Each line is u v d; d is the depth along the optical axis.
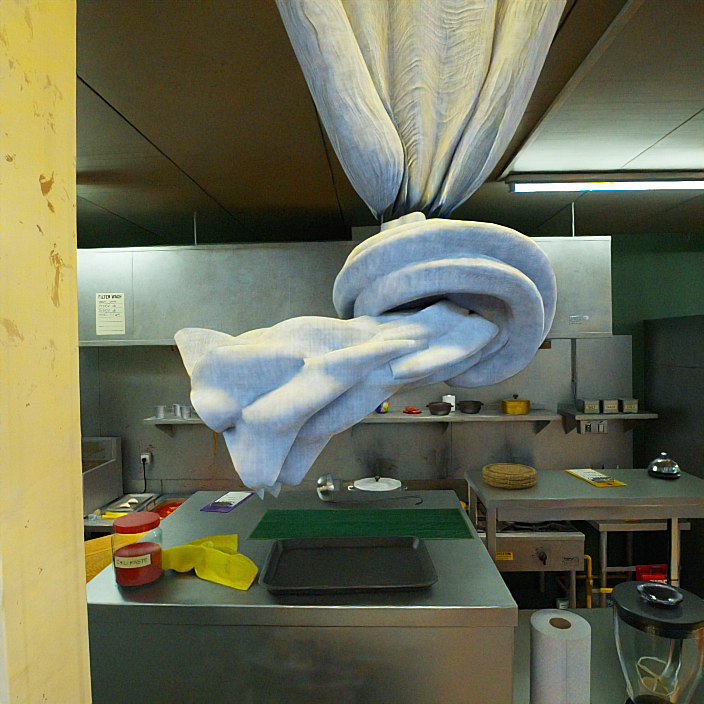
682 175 2.041
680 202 2.511
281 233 3.117
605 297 2.422
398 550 1.105
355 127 0.388
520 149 1.766
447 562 1.045
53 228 0.322
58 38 0.326
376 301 0.358
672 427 2.951
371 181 0.398
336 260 2.471
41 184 0.310
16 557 0.282
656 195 2.388
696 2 1.001
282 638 0.893
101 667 0.907
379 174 0.393
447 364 0.345
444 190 0.402
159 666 0.903
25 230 0.295
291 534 1.214
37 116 0.306
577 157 1.886
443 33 0.418
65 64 0.334
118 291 2.517
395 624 0.873
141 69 1.234
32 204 0.301
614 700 1.140
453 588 0.932
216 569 1.000
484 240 0.342
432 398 3.316
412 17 0.394
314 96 0.413
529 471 1.402
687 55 1.196
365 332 0.354
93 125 1.540
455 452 3.314
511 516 1.326
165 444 3.390
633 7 0.997
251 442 0.340
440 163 0.400
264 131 1.620
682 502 1.254
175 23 1.058
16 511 0.283
